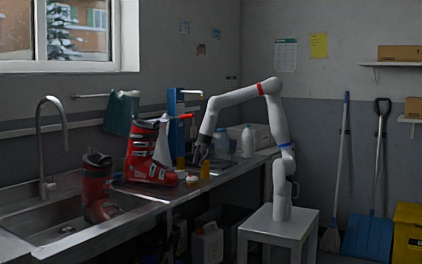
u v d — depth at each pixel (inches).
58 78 72.51
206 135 75.52
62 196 69.54
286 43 126.99
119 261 91.28
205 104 119.55
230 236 96.33
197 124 116.58
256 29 132.46
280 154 117.61
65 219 68.64
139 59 92.11
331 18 117.53
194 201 118.63
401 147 110.76
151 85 96.81
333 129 122.02
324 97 122.35
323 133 124.06
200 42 114.31
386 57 99.61
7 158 64.31
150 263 79.50
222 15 124.07
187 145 110.59
